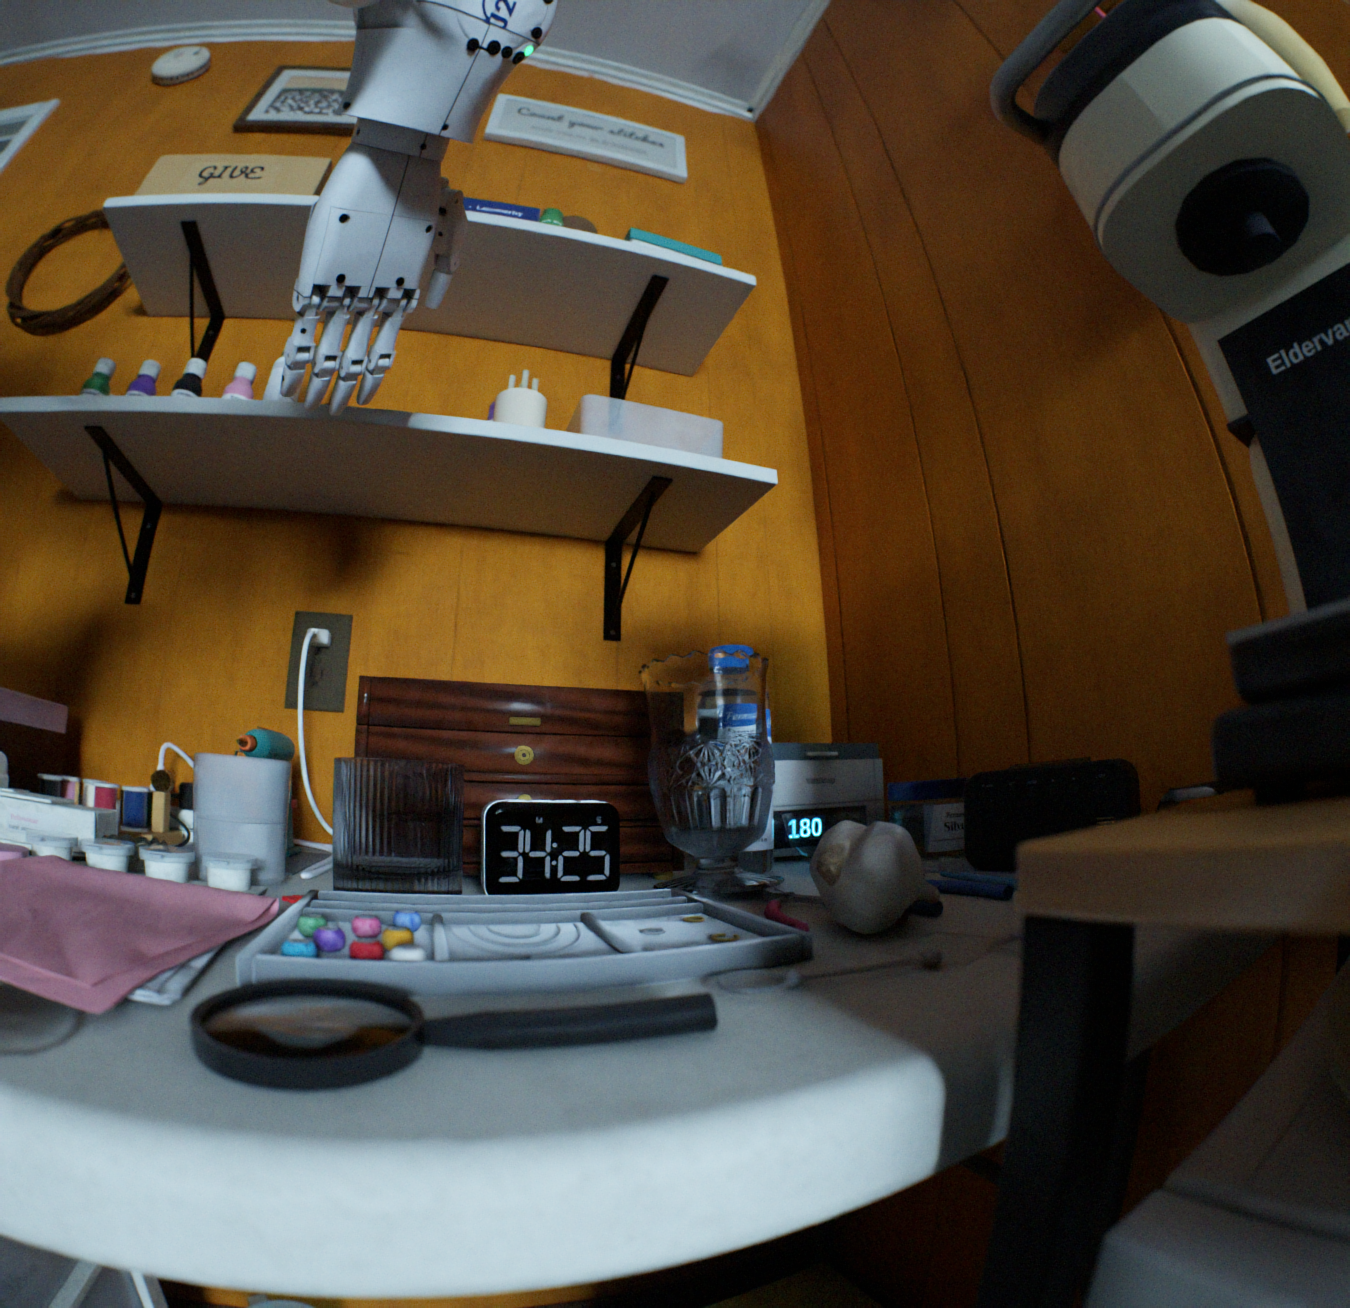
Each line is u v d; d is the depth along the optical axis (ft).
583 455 1.942
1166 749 1.313
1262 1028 0.880
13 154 1.825
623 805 1.592
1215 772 0.399
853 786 2.089
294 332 0.976
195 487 1.930
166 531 2.008
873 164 2.561
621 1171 0.323
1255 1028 0.897
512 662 2.404
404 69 0.667
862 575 2.691
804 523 3.047
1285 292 0.504
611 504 2.296
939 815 1.729
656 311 2.536
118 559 1.911
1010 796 1.345
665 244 2.426
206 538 2.067
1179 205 0.466
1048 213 1.621
